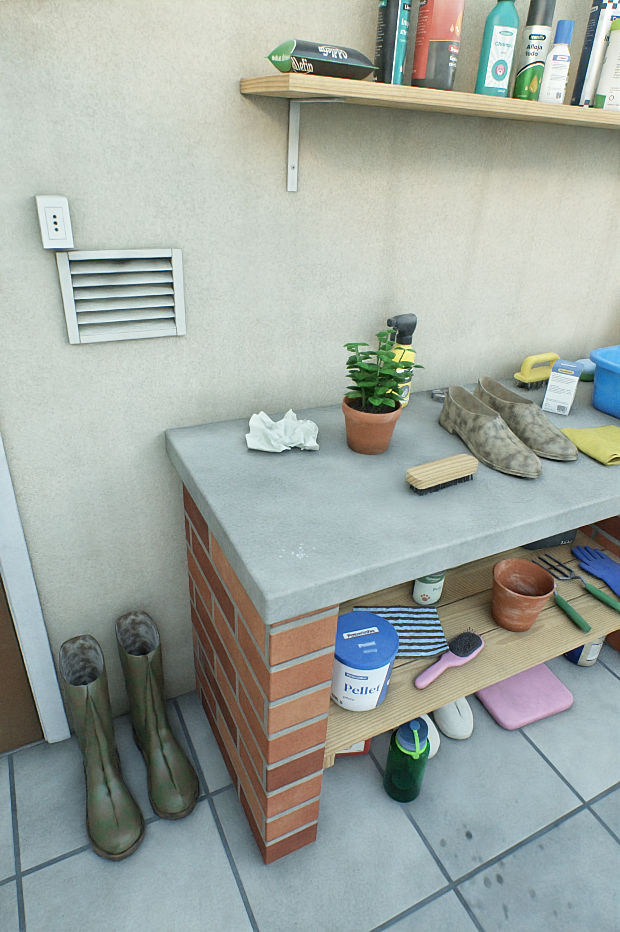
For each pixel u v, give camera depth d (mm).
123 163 961
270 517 960
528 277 1477
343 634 1223
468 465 1076
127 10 871
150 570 1364
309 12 982
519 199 1354
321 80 853
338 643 1200
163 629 1465
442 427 1301
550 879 1252
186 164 1004
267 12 954
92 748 1263
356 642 1206
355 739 1184
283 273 1176
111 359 1099
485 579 1638
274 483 1053
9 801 1326
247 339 1207
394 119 1133
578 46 1241
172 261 1058
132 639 1381
